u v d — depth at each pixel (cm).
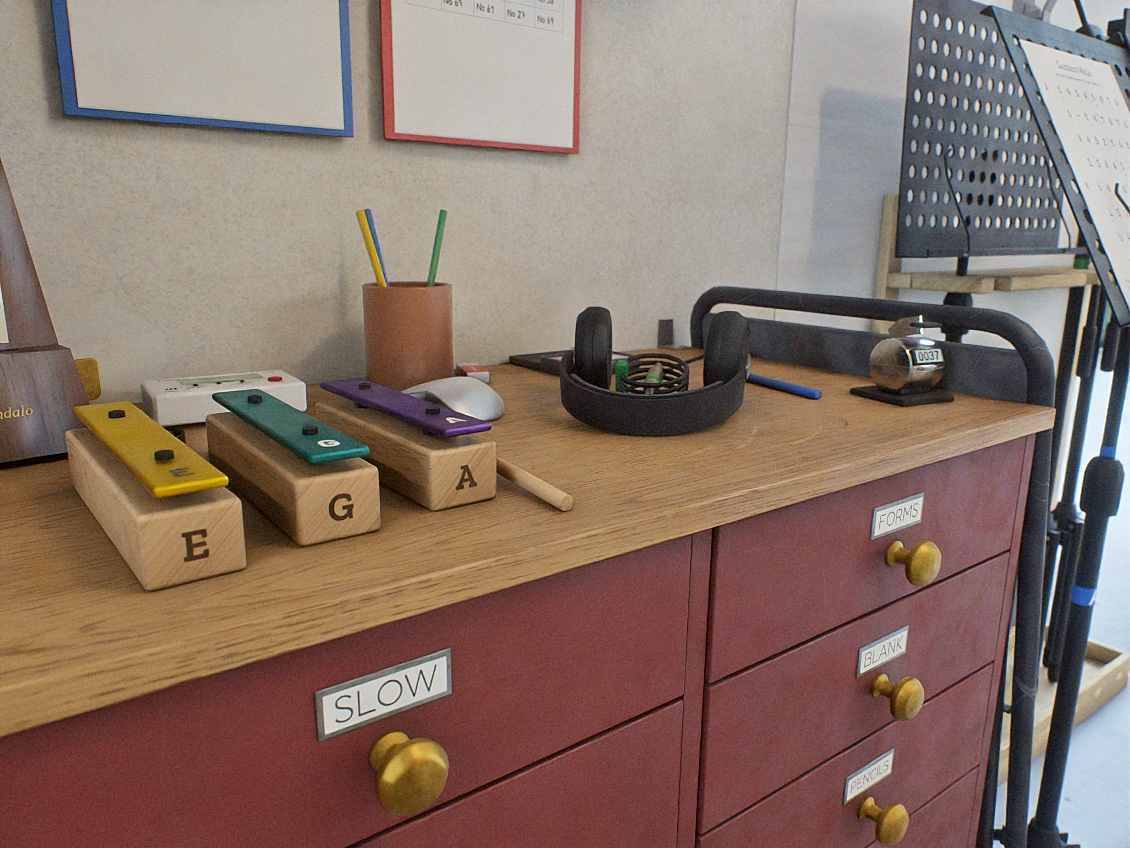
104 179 66.5
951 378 80.9
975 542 71.0
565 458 55.5
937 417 68.9
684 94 101.2
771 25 107.7
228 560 36.5
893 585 64.1
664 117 100.0
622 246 99.9
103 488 39.5
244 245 73.9
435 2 78.5
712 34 102.0
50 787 30.2
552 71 87.6
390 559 38.6
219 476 35.4
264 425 44.3
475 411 64.7
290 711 35.4
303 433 42.3
